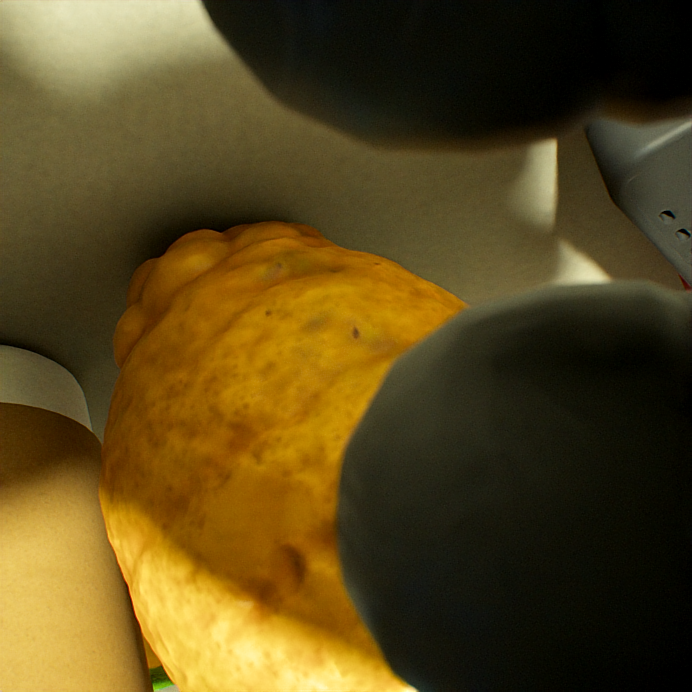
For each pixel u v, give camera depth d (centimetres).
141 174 17.2
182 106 16.1
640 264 22.3
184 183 17.6
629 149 14.9
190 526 14.2
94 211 17.8
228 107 16.3
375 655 13.2
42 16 14.2
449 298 16.4
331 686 13.3
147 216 18.1
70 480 19.1
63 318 20.2
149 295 17.0
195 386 14.8
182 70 15.5
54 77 15.2
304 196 18.4
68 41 14.7
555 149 18.6
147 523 15.0
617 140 15.1
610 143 15.2
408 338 14.9
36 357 20.6
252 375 14.5
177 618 14.5
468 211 19.6
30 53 14.7
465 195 19.2
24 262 18.6
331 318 14.9
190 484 14.5
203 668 14.4
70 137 16.2
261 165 17.5
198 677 14.6
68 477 19.1
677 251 17.0
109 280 19.4
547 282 22.2
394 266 16.4
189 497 14.5
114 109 15.9
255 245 16.6
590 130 15.7
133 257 19.0
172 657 15.0
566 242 21.1
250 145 17.1
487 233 20.3
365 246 20.0
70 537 18.3
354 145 17.5
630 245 21.6
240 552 13.8
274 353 14.6
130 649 18.2
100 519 19.3
